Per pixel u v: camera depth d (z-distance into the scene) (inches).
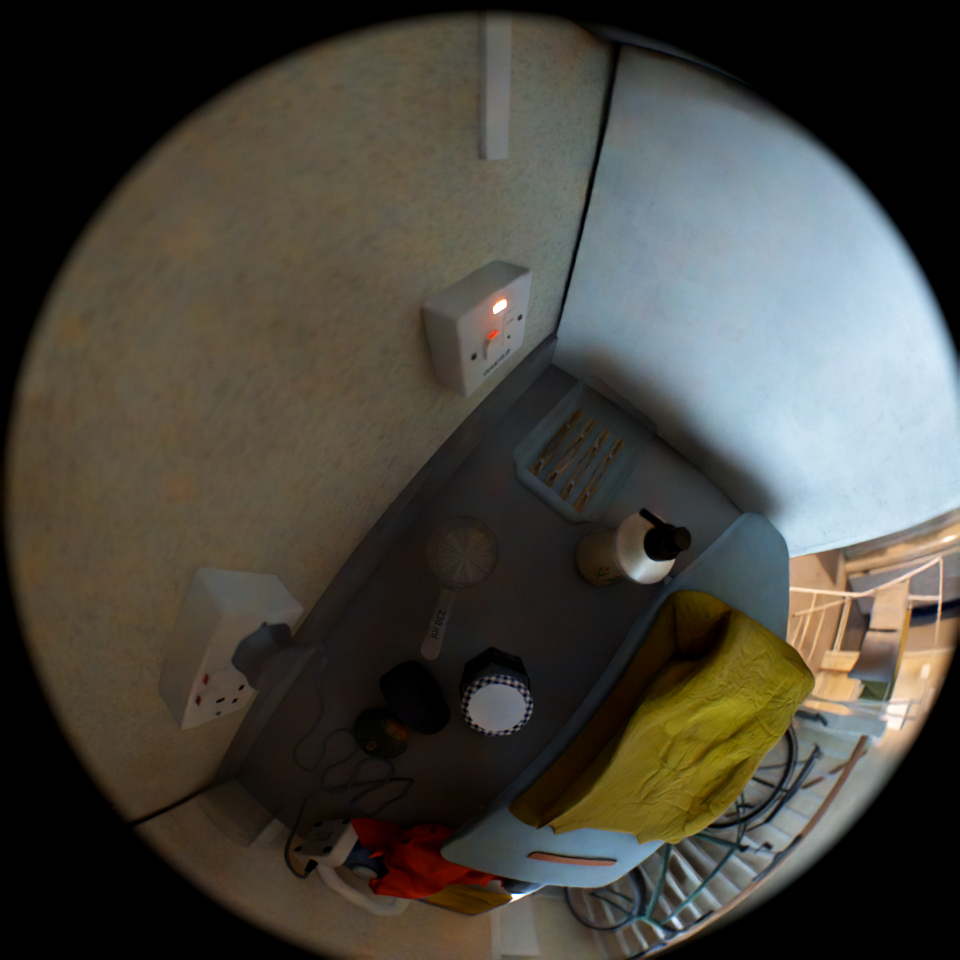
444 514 14.31
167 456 2.63
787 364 6.36
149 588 2.80
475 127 2.29
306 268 3.05
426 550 11.87
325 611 10.80
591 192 6.58
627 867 4.70
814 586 44.37
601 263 9.21
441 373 8.54
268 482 5.36
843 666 26.52
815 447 7.33
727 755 6.04
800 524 10.68
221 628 3.90
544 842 6.18
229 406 3.46
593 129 3.32
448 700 11.73
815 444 7.25
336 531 9.34
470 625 12.83
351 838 6.69
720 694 6.46
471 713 8.33
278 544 6.76
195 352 2.30
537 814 6.11
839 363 4.03
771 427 9.09
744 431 10.67
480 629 12.78
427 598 13.16
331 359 4.99
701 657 7.16
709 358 9.44
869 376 2.88
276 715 10.69
